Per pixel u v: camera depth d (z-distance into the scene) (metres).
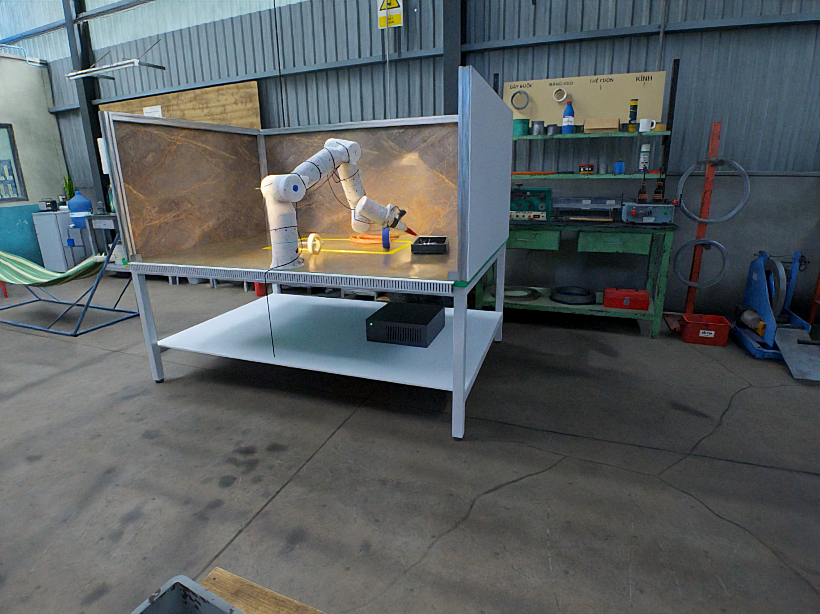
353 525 1.462
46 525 1.452
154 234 2.475
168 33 4.774
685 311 3.367
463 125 1.546
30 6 5.452
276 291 3.550
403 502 1.564
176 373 2.653
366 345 2.421
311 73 4.293
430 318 2.432
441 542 1.384
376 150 2.991
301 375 2.600
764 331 2.784
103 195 5.558
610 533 1.394
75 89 5.543
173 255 2.458
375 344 2.432
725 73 3.108
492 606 1.164
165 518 1.495
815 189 3.007
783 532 1.352
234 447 1.905
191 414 2.181
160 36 4.825
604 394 2.290
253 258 2.293
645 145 3.129
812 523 1.378
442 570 1.282
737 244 3.287
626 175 3.168
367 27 3.957
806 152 3.074
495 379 2.495
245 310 3.114
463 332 1.769
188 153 2.654
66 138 5.855
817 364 2.435
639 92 3.165
